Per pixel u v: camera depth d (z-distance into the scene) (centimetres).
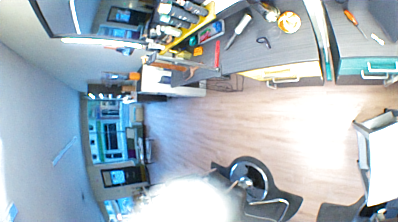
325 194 79.8
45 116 127.7
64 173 175.2
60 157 167.5
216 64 79.8
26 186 43.7
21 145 54.5
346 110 73.8
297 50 43.6
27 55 53.4
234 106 175.7
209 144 215.0
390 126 19.2
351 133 69.0
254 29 58.7
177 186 121.8
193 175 131.7
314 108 98.9
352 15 20.3
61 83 198.5
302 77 68.3
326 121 89.3
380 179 19.1
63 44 72.0
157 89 168.1
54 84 160.9
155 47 101.7
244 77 162.2
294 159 112.5
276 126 130.6
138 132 483.2
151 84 162.7
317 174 91.1
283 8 44.6
